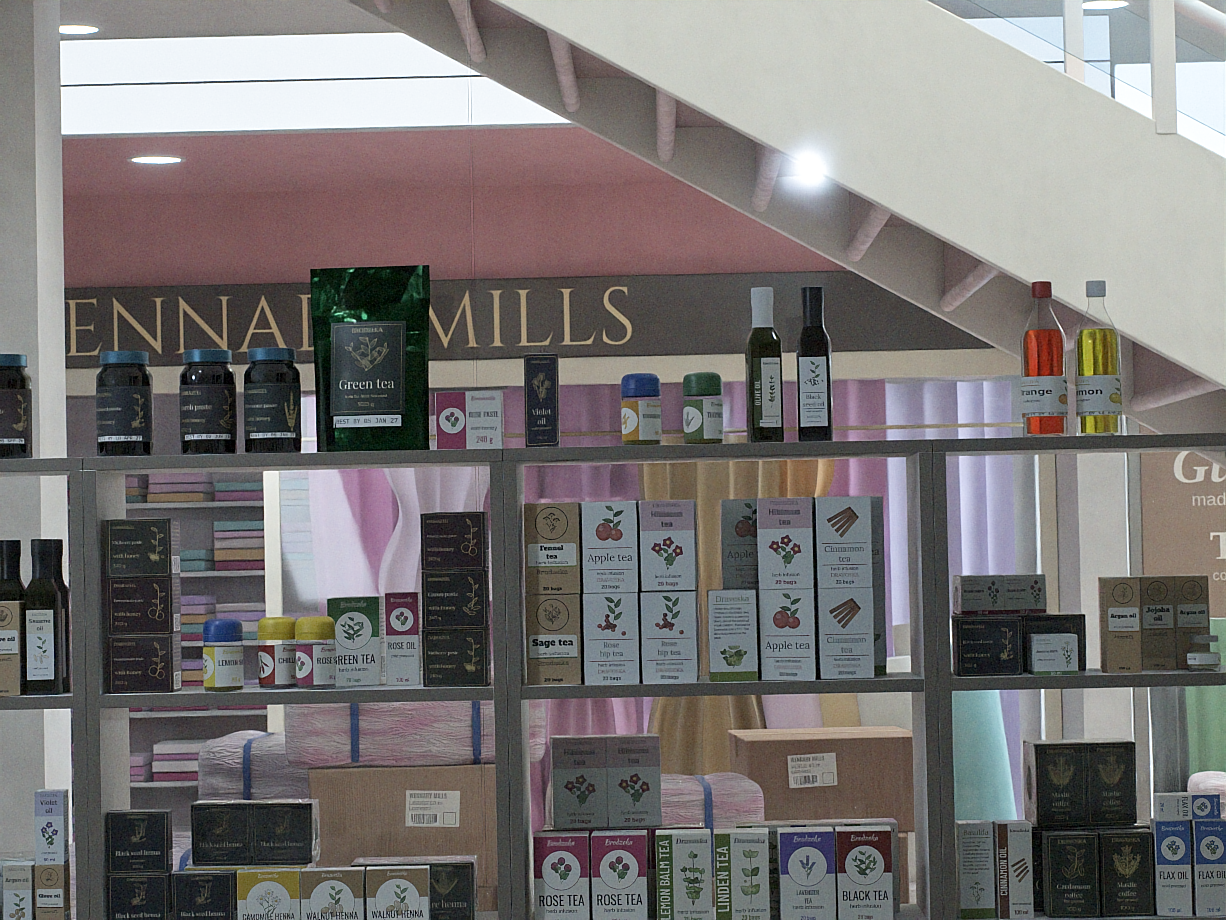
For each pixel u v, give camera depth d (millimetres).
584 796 4049
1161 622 4036
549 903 3958
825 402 3979
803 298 4002
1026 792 4095
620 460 4028
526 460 3959
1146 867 3949
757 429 3975
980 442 3949
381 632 4087
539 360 3982
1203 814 3951
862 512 3968
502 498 3958
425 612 3968
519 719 3948
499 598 3954
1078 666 4052
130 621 3983
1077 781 4026
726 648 3960
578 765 4050
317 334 4057
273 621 4008
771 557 3970
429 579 3969
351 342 4024
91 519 3967
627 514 3972
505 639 3952
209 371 3989
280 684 4006
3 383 3993
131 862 3966
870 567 3966
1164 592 4037
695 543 4060
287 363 4000
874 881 3944
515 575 3955
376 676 4065
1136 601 3961
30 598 3987
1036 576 4067
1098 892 3942
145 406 3999
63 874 3961
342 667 4068
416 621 4060
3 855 4095
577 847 3960
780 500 3972
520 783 3946
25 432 4009
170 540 3983
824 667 3960
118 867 3966
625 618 3966
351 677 4067
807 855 3946
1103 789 4027
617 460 4025
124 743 4134
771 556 3970
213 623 3971
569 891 3958
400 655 4059
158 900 3964
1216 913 3936
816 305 3995
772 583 3969
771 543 3970
